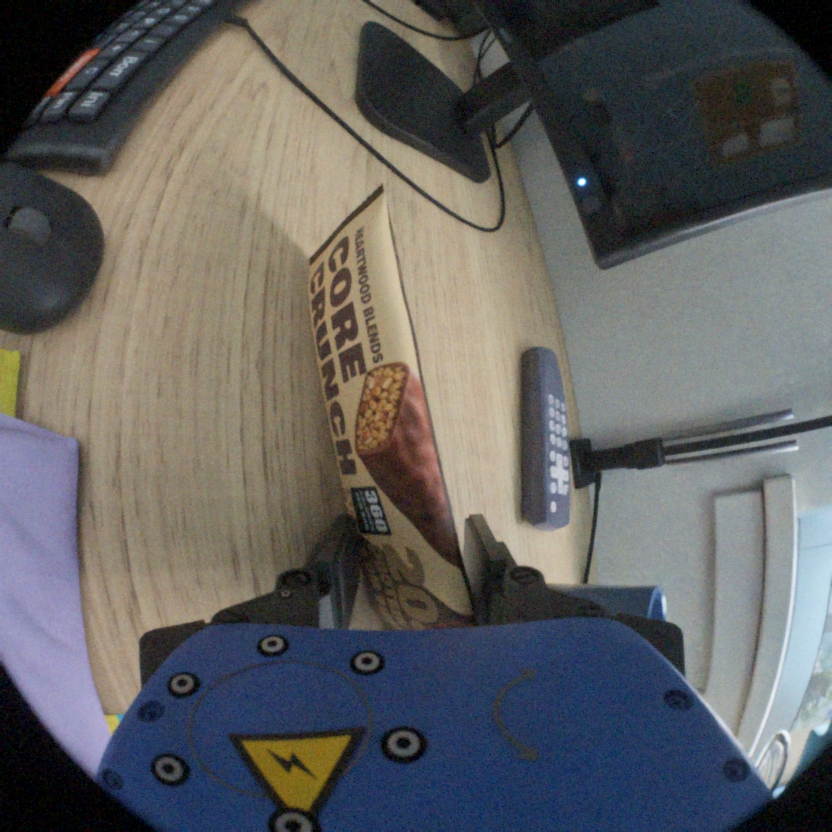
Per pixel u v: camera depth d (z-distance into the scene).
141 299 0.096
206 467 0.107
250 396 0.125
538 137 0.406
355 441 0.125
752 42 0.068
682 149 0.125
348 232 0.124
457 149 0.273
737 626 0.223
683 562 0.282
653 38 0.117
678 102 0.120
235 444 0.117
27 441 0.054
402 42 0.256
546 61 0.176
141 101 0.076
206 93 0.114
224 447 0.114
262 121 0.141
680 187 0.129
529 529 0.252
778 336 0.228
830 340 0.189
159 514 0.091
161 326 0.101
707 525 0.270
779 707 0.203
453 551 0.109
